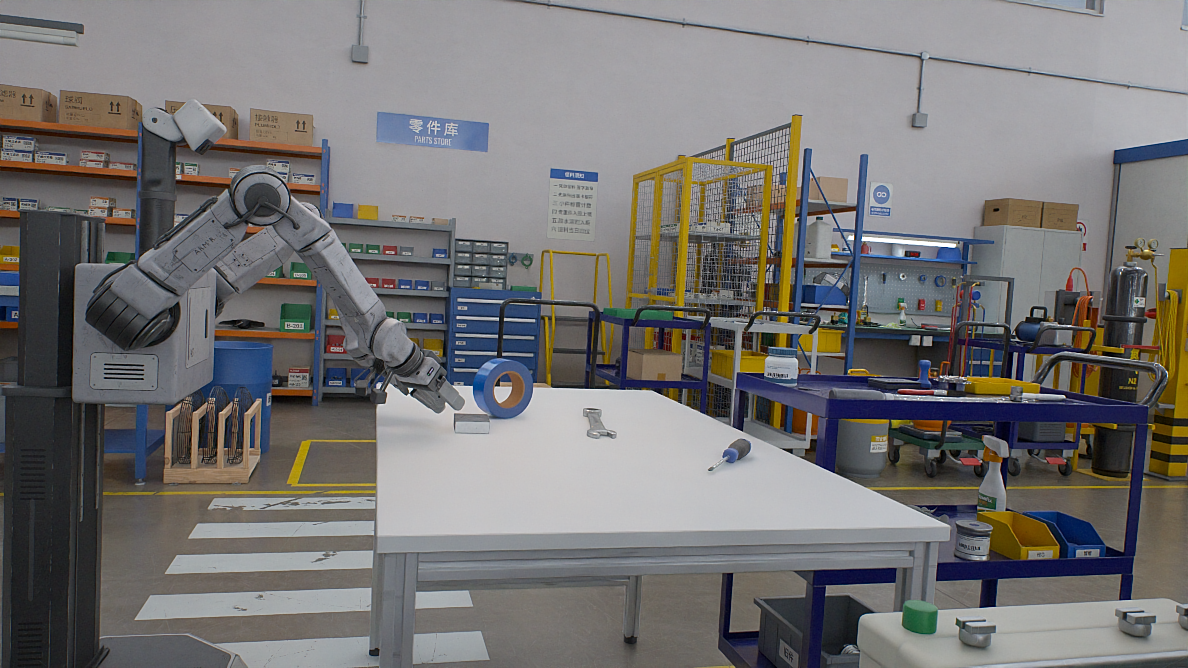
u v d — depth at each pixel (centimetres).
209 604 273.7
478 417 182.1
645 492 136.0
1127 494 515.5
